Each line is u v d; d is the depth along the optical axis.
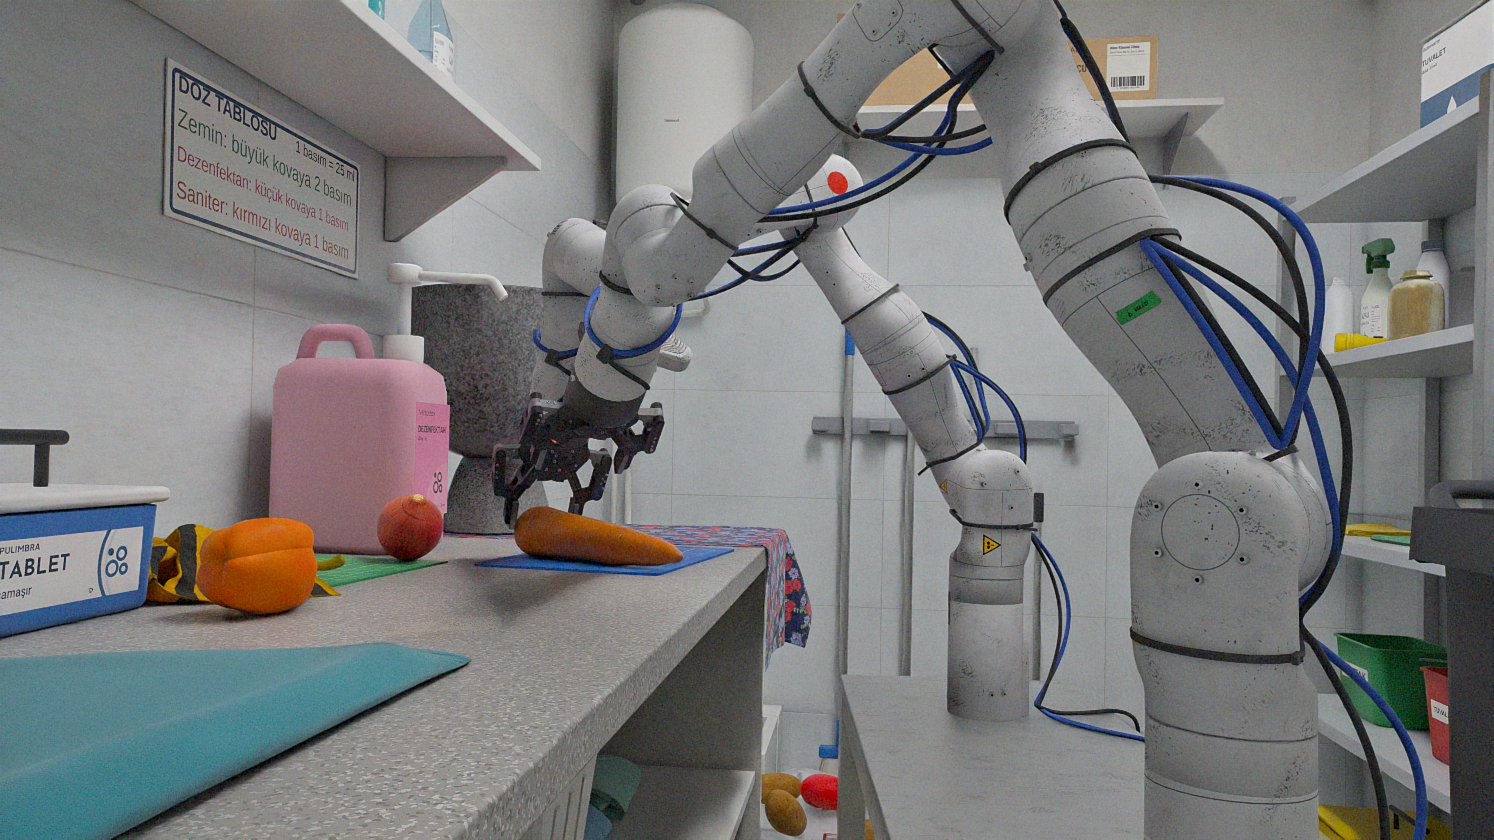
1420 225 2.517
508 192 2.193
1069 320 0.688
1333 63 2.800
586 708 0.549
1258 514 0.578
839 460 2.933
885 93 2.686
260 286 1.322
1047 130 0.713
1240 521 0.582
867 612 2.915
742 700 1.750
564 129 2.574
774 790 1.993
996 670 1.280
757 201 0.827
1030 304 2.879
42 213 0.983
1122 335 0.669
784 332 2.958
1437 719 1.922
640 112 2.661
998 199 2.895
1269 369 2.803
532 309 1.514
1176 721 0.605
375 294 1.621
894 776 1.054
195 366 1.200
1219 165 2.828
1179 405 0.671
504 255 2.175
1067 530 2.856
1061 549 2.857
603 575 1.104
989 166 2.900
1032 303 2.879
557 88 2.514
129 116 1.092
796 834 2.008
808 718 2.929
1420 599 2.415
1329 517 0.620
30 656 0.657
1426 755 1.962
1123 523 2.839
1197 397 0.665
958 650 1.300
